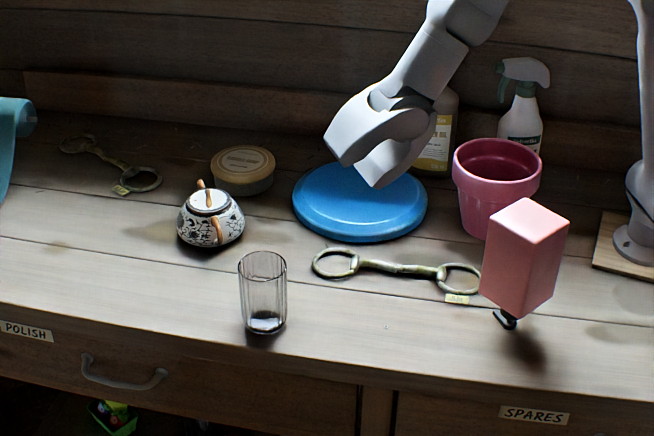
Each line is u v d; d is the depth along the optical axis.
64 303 1.146
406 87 0.991
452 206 1.355
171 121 1.602
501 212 1.020
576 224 1.311
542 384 1.014
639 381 1.011
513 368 1.040
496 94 1.443
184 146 1.522
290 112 1.532
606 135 1.412
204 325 1.112
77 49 1.581
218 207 1.238
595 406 1.005
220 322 1.118
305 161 1.476
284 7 1.439
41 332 1.216
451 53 0.954
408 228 1.286
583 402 1.005
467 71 1.431
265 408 1.194
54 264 1.222
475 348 1.073
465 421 1.119
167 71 1.566
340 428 1.183
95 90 1.600
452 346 1.077
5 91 1.681
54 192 1.391
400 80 0.975
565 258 1.235
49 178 1.430
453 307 1.143
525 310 1.029
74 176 1.435
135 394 1.247
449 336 1.093
